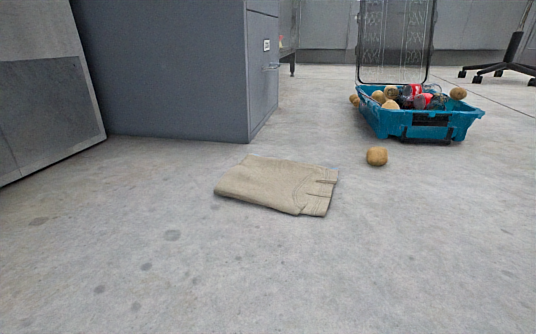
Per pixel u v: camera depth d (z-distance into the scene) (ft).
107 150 2.538
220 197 1.797
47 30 2.092
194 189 1.891
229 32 2.239
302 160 2.303
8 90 1.876
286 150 2.499
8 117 1.888
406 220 1.560
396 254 1.321
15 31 1.893
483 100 4.275
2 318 1.047
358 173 2.085
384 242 1.398
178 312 1.055
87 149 2.564
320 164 2.231
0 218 1.611
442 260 1.283
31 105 2.021
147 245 1.393
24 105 1.977
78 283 1.183
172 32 2.339
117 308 1.073
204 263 1.282
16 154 1.955
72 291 1.146
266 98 3.191
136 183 1.972
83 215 1.627
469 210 1.641
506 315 1.038
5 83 1.856
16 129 1.941
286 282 1.181
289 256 1.319
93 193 1.852
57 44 2.172
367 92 3.668
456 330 0.984
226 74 2.393
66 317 1.042
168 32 2.346
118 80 2.646
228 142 2.672
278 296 1.118
